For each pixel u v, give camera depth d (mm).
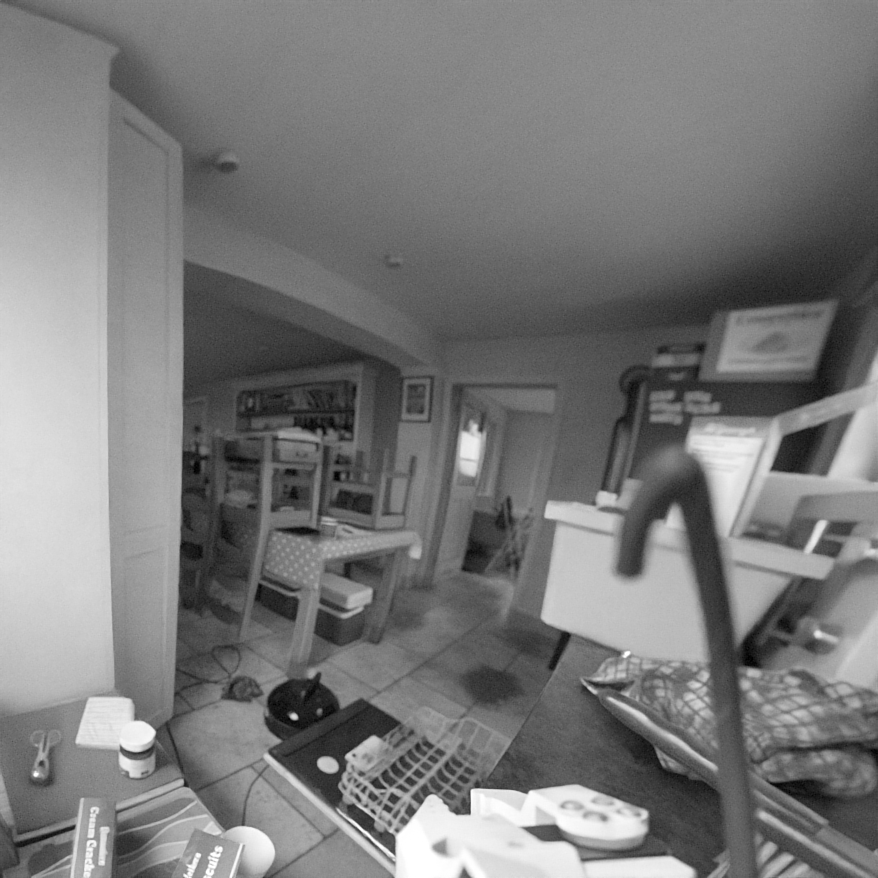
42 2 420
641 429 1048
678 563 282
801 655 192
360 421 3276
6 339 700
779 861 78
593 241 852
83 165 605
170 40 524
